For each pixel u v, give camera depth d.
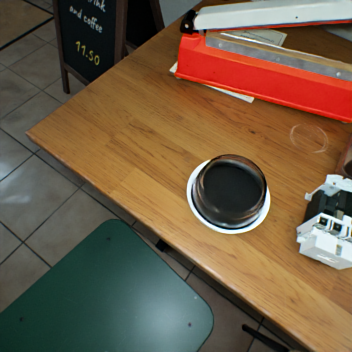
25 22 1.920
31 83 1.623
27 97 1.562
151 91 0.587
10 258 1.107
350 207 0.377
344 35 1.079
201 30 0.521
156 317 0.624
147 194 0.461
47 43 1.821
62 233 1.169
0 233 1.157
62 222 1.193
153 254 0.696
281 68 0.514
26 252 1.122
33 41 1.824
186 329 0.614
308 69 0.505
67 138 0.513
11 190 1.261
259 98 0.575
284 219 0.448
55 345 0.589
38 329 0.602
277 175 0.491
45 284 0.650
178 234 0.427
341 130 0.554
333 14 0.421
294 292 0.391
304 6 0.425
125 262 0.683
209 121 0.550
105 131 0.526
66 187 1.281
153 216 0.441
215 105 0.574
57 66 1.708
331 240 0.364
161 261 0.688
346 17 0.419
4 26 1.886
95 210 1.228
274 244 0.426
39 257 1.115
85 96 0.571
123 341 0.598
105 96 0.573
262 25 0.480
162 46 0.668
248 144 0.525
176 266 1.119
